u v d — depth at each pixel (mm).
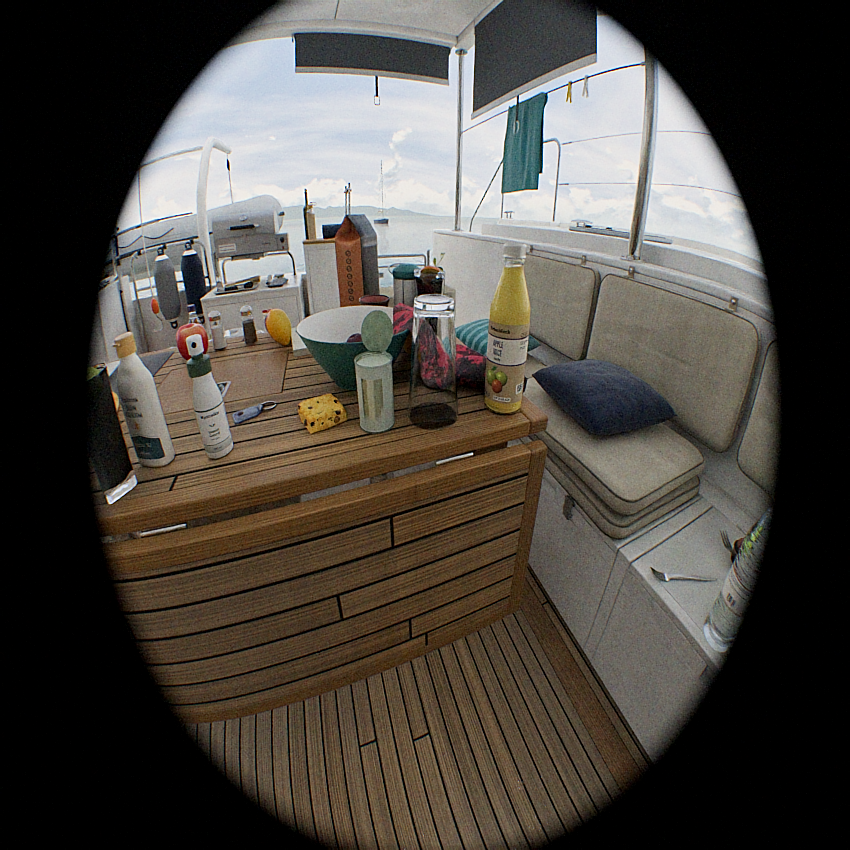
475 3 1750
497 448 560
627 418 900
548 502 1057
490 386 564
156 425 416
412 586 550
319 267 2675
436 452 505
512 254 488
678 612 631
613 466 834
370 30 2007
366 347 531
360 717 836
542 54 1436
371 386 491
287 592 456
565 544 992
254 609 445
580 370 1037
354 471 462
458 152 2614
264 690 512
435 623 613
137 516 361
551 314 1625
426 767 747
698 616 614
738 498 888
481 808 672
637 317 1151
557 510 1015
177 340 747
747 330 782
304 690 548
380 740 794
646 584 704
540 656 974
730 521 831
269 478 428
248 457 465
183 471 432
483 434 529
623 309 1209
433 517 511
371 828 632
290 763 728
